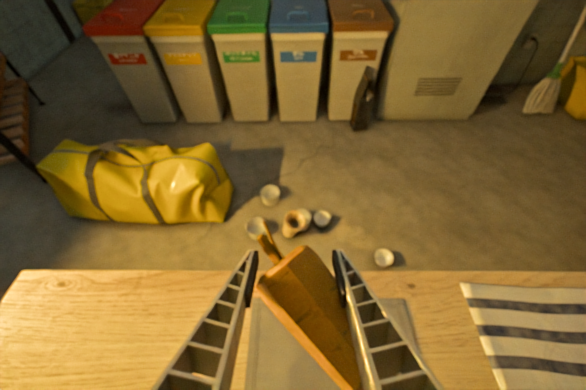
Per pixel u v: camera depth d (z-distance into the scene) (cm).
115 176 117.5
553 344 30.2
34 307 33.9
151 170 117.9
